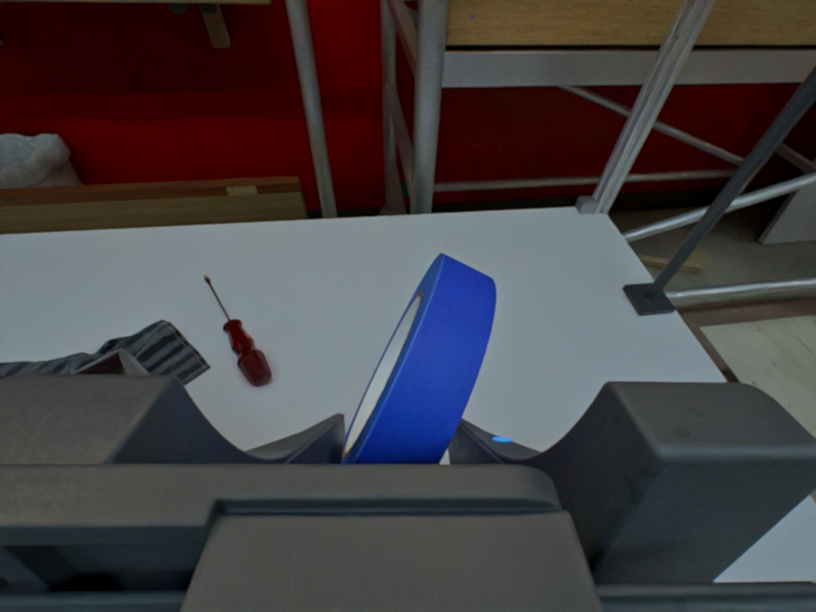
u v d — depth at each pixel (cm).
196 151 149.0
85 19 114.7
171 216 109.5
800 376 143.8
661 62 59.0
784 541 41.9
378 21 125.9
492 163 172.6
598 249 71.6
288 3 64.9
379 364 22.4
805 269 182.7
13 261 63.3
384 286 63.3
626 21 66.9
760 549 41.3
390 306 60.7
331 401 50.0
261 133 147.5
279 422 47.9
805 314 163.9
